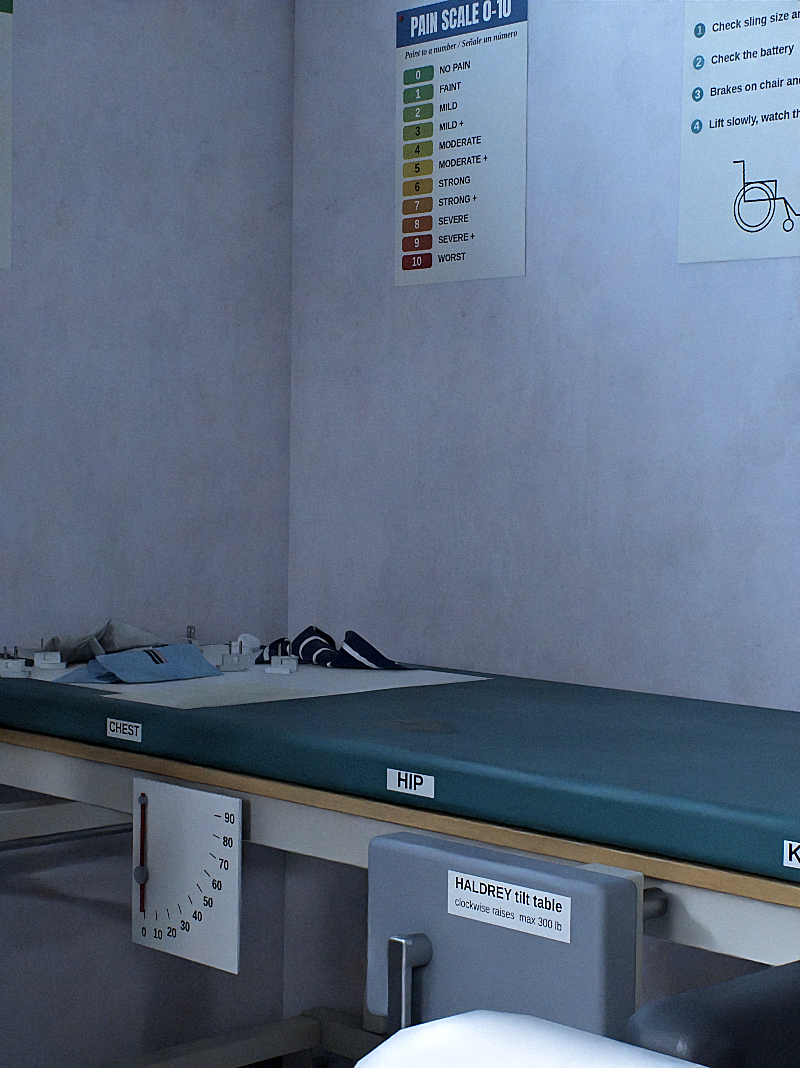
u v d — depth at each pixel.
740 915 1.788
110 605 3.109
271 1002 3.374
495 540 3.013
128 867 3.154
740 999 0.558
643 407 2.801
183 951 2.334
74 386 3.045
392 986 1.851
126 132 3.093
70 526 3.051
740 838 1.762
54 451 3.025
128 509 3.125
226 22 3.221
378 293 3.187
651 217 2.784
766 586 2.657
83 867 3.094
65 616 3.051
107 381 3.087
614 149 2.830
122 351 3.105
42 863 3.041
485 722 2.298
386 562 3.187
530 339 2.953
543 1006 1.760
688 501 2.748
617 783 1.885
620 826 1.861
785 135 2.619
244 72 3.251
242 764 2.262
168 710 2.378
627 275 2.817
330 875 3.299
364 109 3.202
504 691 2.600
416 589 3.138
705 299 2.720
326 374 3.281
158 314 3.150
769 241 2.640
